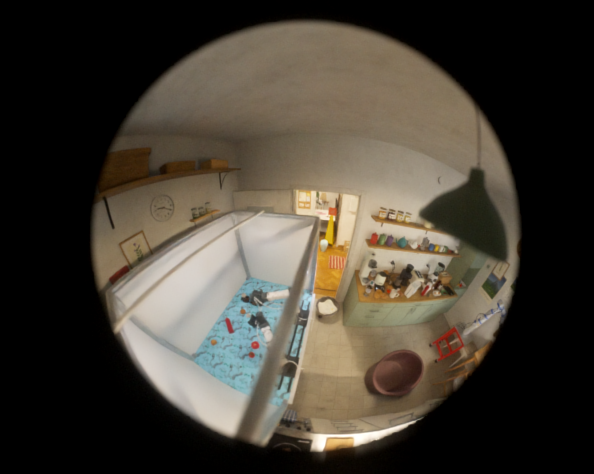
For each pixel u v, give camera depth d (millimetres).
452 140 377
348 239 3980
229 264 1244
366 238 1589
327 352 1369
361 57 136
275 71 248
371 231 1532
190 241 736
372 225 1495
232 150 1313
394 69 137
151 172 446
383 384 760
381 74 193
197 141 777
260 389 124
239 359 679
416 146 820
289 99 499
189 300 688
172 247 557
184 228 897
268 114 679
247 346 811
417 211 1257
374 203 1372
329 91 404
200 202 1053
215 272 1027
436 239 1318
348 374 1023
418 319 1386
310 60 191
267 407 94
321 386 899
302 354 809
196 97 256
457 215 146
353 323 1624
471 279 996
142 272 333
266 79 295
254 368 637
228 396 258
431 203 236
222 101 385
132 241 369
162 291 461
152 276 402
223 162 1027
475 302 755
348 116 671
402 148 992
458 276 1103
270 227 1227
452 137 348
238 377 528
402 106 355
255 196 1488
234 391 375
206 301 877
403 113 416
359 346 1404
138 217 416
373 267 1366
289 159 1349
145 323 260
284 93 432
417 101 256
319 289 2554
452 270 1274
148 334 238
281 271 1470
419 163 1000
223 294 1129
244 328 974
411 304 1246
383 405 472
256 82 304
